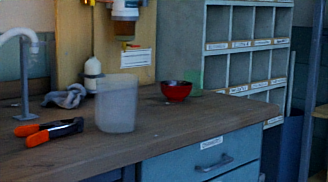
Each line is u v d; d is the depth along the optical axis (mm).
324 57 2589
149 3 1771
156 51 2009
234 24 2132
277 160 2479
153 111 1395
